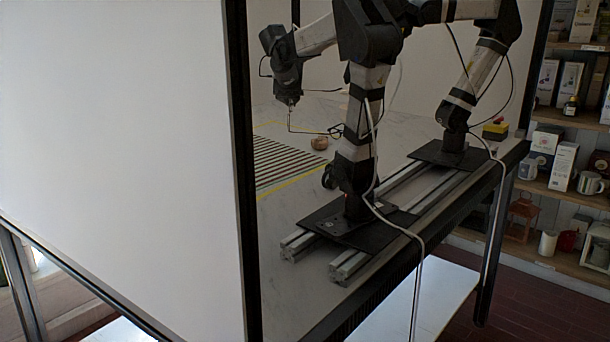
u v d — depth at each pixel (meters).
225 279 0.602
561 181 2.117
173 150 0.585
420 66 1.837
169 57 0.530
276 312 0.793
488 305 1.931
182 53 0.513
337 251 0.967
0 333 1.753
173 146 0.582
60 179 0.855
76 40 0.654
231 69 0.481
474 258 2.461
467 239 2.484
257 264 0.599
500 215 1.758
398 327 1.646
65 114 0.754
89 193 0.792
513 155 1.482
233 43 0.475
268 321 0.772
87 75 0.666
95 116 0.690
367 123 0.837
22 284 1.414
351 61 0.852
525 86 1.616
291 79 1.132
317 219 1.001
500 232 1.779
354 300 0.825
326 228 0.944
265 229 1.055
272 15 2.032
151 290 0.756
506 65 1.634
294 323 0.767
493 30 1.239
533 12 1.532
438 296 1.804
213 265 0.610
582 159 2.293
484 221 2.475
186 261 0.653
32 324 1.459
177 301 0.709
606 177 2.152
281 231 1.046
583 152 2.280
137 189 0.679
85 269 0.937
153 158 0.623
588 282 2.137
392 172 1.253
